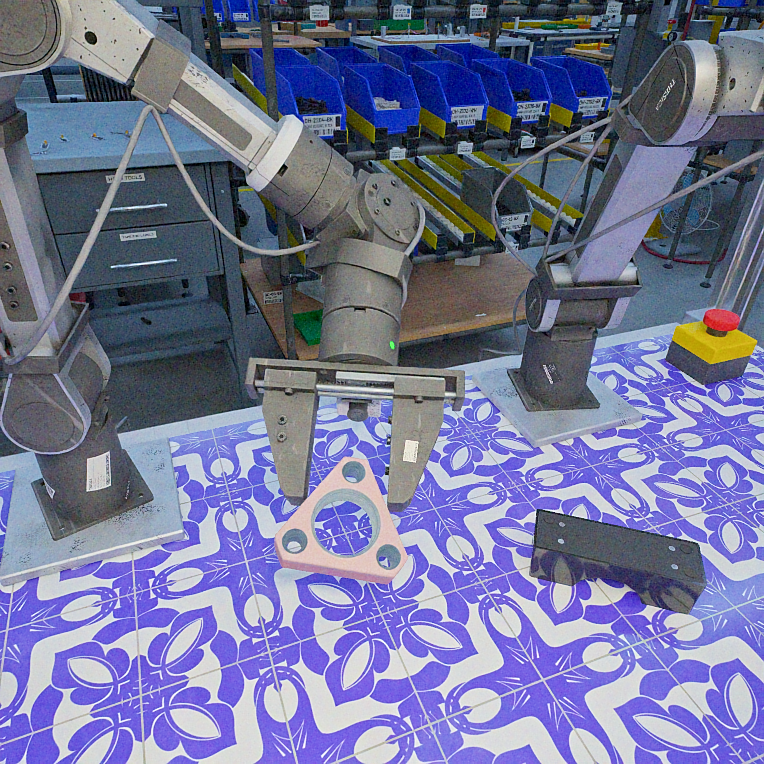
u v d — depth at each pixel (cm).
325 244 46.9
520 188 209.4
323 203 44.0
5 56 35.4
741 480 65.1
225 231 43.9
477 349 253.6
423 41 432.3
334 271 44.4
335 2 151.2
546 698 45.2
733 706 45.2
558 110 197.4
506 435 70.6
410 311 229.9
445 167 256.5
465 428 71.6
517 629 49.8
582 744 42.7
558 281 63.1
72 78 804.8
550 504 61.6
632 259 65.1
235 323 190.5
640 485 64.1
